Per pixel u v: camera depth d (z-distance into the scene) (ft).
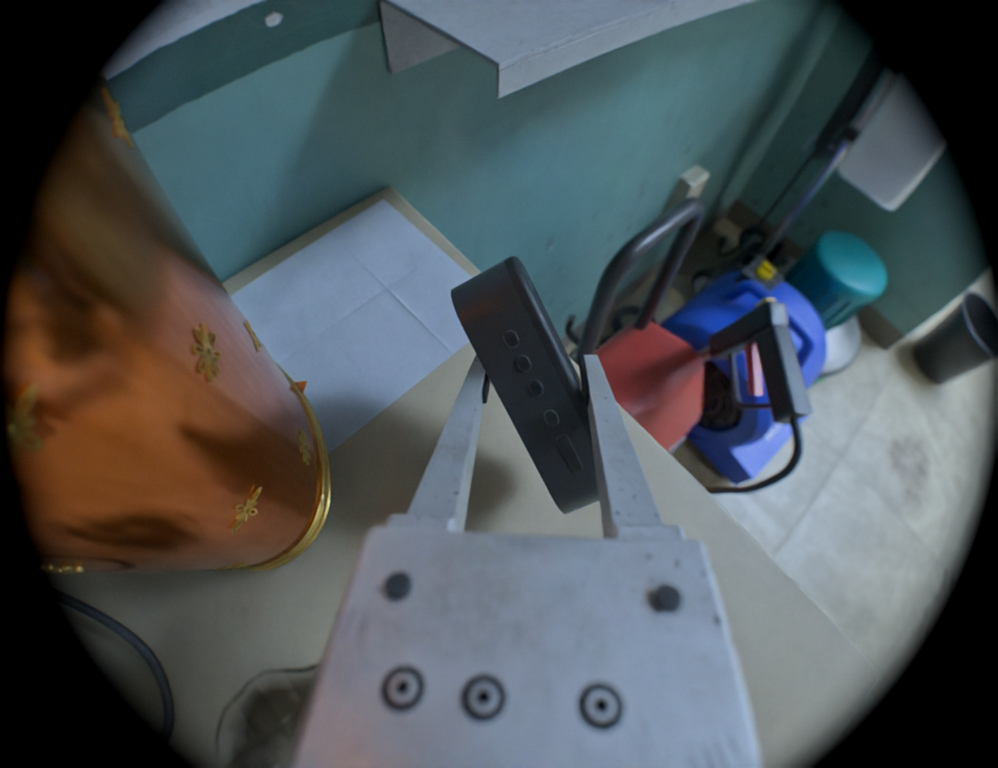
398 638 0.270
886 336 4.422
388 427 0.996
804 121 3.852
